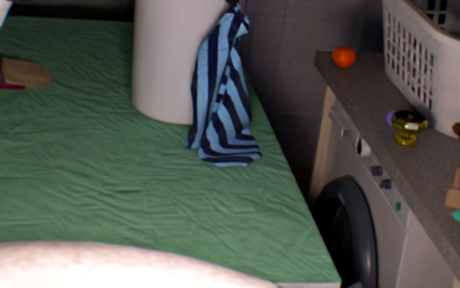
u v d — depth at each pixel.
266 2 3.829
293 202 2.370
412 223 2.335
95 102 2.730
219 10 2.549
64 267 1.577
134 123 2.644
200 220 2.247
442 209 2.079
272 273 2.093
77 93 2.768
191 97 2.626
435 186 2.167
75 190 2.299
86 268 1.582
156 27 2.568
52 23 3.217
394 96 2.586
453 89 2.339
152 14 2.563
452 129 2.392
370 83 2.645
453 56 2.299
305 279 2.088
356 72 2.702
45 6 3.785
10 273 1.551
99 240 2.126
